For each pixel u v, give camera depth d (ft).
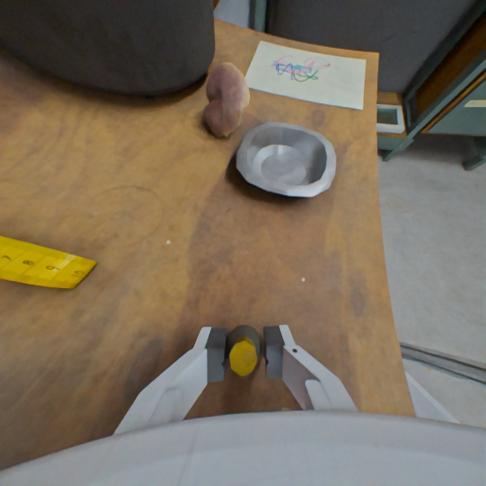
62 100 0.617
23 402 0.312
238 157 0.495
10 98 0.590
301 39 4.699
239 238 0.460
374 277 0.443
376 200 0.557
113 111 0.628
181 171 0.546
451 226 4.117
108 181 0.504
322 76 0.852
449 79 4.134
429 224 4.108
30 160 0.508
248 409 0.316
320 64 0.893
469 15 4.119
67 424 0.303
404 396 0.348
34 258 0.329
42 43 0.509
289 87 0.800
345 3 4.255
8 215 0.438
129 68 0.542
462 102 3.756
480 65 3.443
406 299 3.310
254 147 0.554
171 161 0.560
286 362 0.248
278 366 0.258
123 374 0.325
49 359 0.332
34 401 0.312
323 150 0.545
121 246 0.425
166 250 0.429
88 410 0.308
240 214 0.494
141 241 0.434
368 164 0.627
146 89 0.589
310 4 4.330
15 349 0.337
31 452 0.294
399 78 4.971
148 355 0.338
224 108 0.548
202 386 0.244
